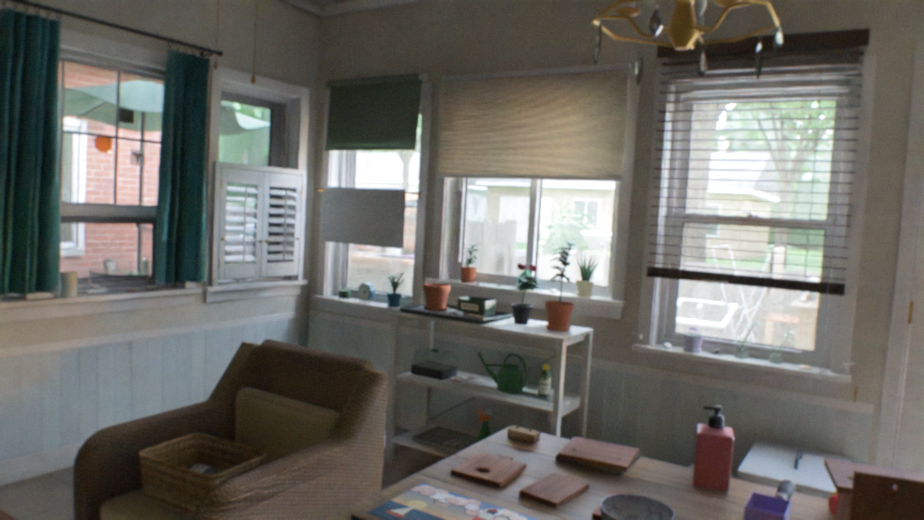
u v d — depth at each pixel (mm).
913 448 2656
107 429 2003
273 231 4055
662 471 1590
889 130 2670
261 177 3957
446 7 3797
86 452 1937
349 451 2011
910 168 2623
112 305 3269
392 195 3924
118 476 2004
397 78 3911
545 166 3444
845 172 2693
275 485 1766
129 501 1947
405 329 4017
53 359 3054
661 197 3091
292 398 2334
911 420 2658
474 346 3764
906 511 1058
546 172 3440
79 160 6739
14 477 2938
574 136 3349
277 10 4002
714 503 1416
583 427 3212
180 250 3521
